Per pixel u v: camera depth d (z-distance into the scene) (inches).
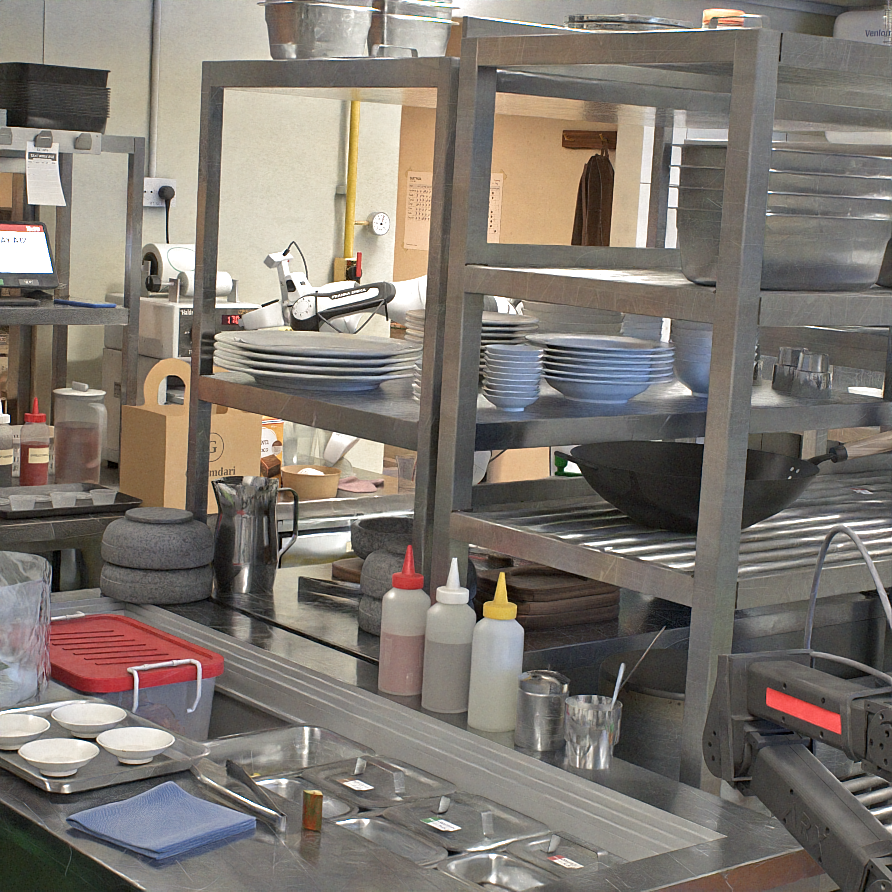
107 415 190.90
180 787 88.02
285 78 119.92
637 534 104.75
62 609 123.09
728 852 83.58
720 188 95.67
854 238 99.92
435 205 108.93
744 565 97.76
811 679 66.47
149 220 197.02
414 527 111.75
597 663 121.37
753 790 68.87
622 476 103.09
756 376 142.98
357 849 81.31
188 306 181.23
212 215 128.19
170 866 78.13
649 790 91.51
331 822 84.47
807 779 66.84
